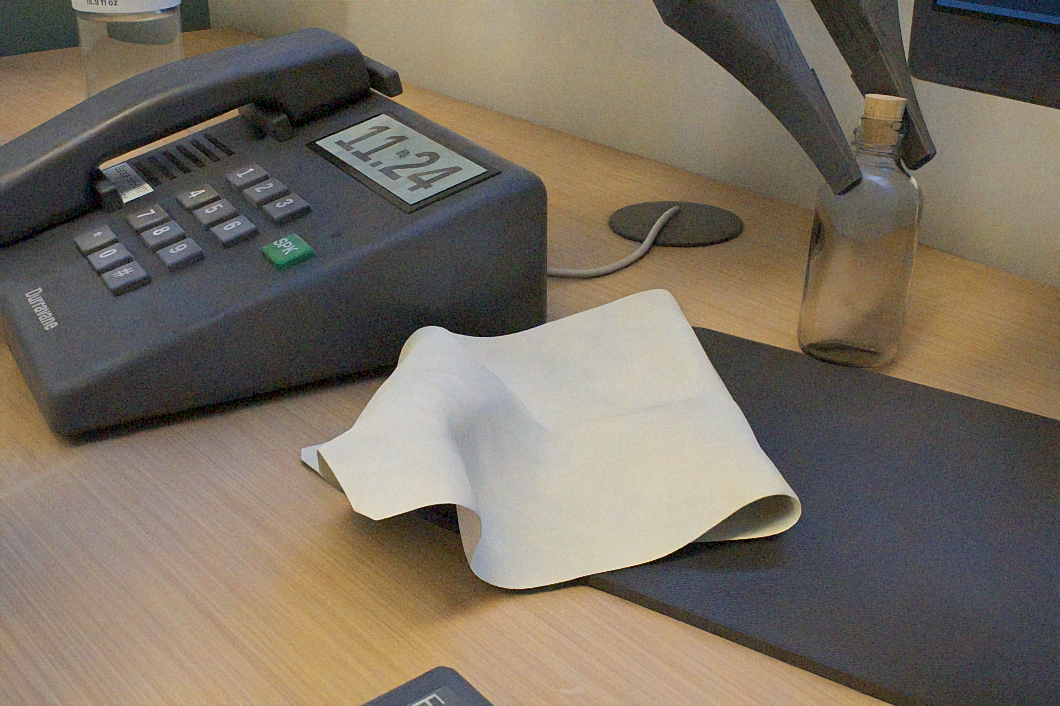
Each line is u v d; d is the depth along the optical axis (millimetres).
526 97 872
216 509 431
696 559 398
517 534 405
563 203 719
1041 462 452
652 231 658
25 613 380
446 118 881
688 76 755
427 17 934
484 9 882
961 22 387
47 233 577
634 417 458
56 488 443
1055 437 468
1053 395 508
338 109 628
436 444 372
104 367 463
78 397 460
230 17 1157
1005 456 456
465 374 427
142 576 397
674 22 499
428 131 579
